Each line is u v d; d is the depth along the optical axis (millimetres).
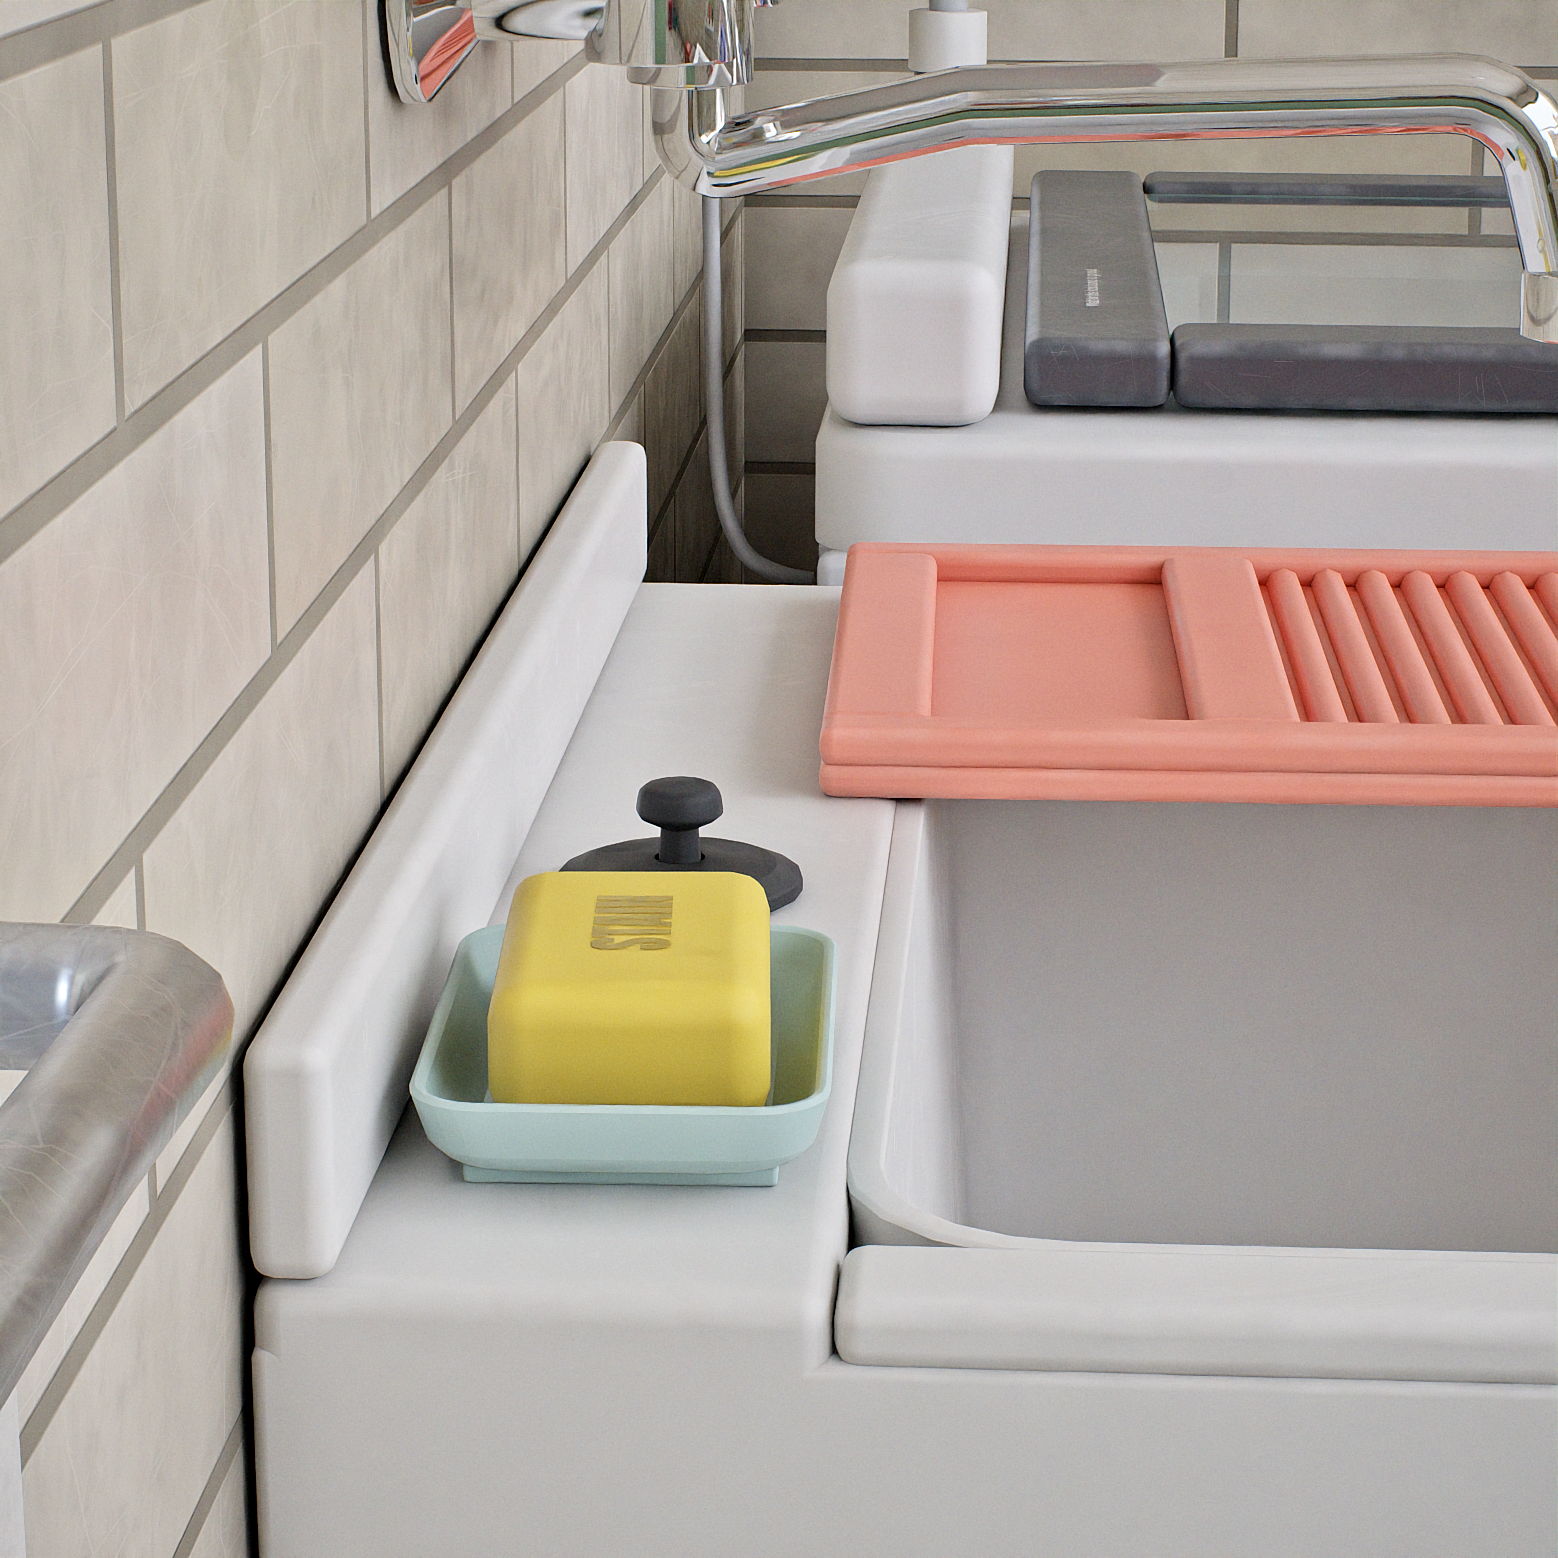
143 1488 645
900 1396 714
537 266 1121
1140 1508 717
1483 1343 704
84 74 587
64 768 584
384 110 855
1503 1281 720
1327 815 1237
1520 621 1158
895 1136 830
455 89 958
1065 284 1439
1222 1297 713
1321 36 1858
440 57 857
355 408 827
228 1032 419
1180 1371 710
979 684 1102
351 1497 726
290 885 765
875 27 1870
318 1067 707
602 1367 717
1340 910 1243
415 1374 719
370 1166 754
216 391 687
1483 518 1290
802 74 1878
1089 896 1247
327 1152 712
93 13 591
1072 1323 709
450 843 850
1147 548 1230
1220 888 1244
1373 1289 717
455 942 860
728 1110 748
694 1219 749
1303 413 1337
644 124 1414
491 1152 754
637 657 1173
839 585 1312
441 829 845
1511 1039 1248
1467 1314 707
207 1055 409
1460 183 1729
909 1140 888
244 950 721
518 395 1086
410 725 909
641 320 1417
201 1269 688
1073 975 1252
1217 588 1177
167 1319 661
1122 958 1251
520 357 1089
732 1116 748
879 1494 719
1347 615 1159
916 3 1866
